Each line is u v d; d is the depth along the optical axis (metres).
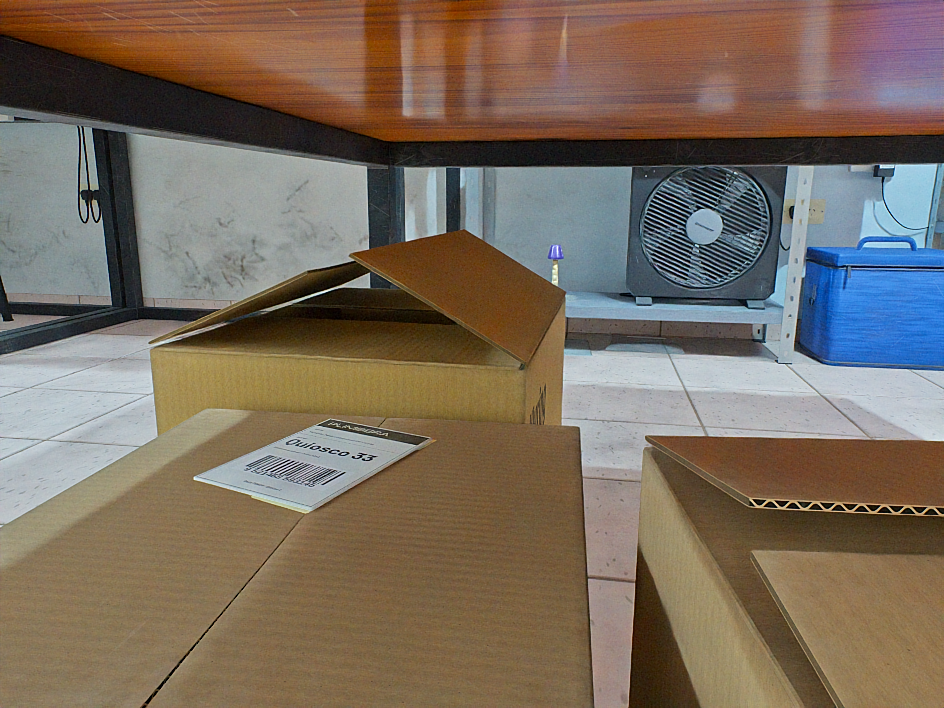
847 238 2.094
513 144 1.106
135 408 1.456
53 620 0.310
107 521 0.401
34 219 2.544
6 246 2.587
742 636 0.244
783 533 0.298
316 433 0.544
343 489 0.440
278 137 0.745
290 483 0.449
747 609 0.243
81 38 0.409
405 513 0.413
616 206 2.187
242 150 2.356
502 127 0.896
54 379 1.687
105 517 0.406
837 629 0.203
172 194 2.433
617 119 0.800
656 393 1.589
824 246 2.109
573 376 1.735
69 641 0.295
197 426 0.567
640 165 1.081
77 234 2.528
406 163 1.142
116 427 1.338
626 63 0.467
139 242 2.493
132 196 2.421
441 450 0.514
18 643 0.294
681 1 0.321
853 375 1.763
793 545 0.288
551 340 0.811
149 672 0.275
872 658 0.192
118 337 2.175
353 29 0.376
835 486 0.265
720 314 1.881
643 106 0.686
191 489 0.444
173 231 2.462
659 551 0.364
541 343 0.702
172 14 0.351
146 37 0.403
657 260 2.013
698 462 0.310
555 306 0.871
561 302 0.965
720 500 0.329
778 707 0.214
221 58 0.461
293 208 2.369
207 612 0.315
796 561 0.233
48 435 1.293
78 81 0.460
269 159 2.347
